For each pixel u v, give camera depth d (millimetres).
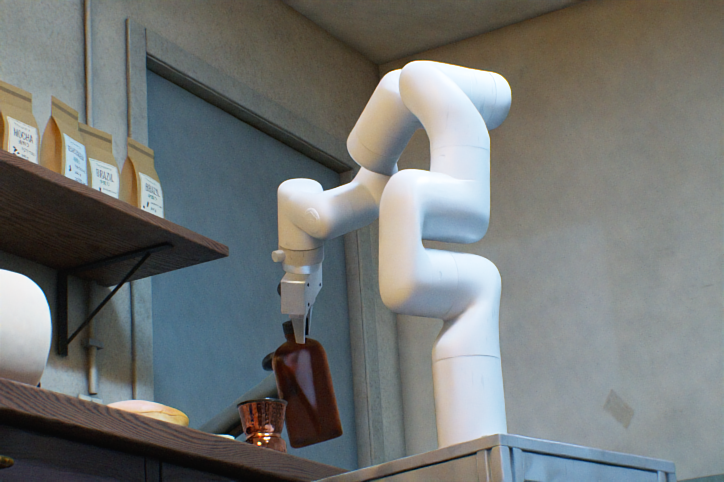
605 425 4173
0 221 3052
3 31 3360
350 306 4407
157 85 3849
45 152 3054
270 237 4138
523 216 4436
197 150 3936
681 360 4113
